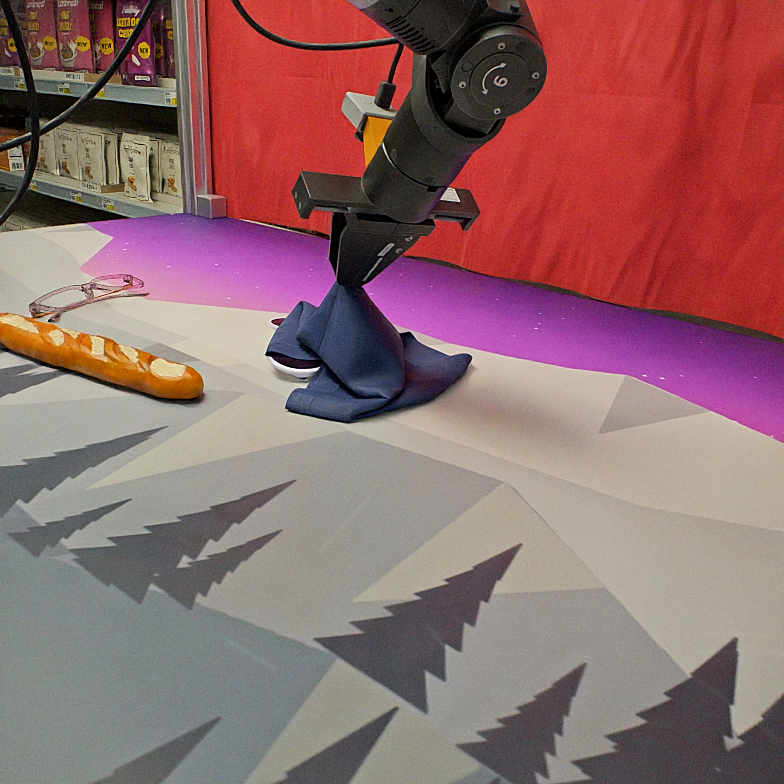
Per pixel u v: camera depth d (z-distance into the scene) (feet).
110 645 1.085
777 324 2.719
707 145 2.718
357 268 1.930
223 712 0.983
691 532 1.456
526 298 3.032
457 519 1.453
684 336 2.663
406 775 0.909
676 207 2.825
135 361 1.929
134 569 1.253
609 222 2.971
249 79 4.021
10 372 2.016
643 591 1.273
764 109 2.579
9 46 7.238
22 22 7.356
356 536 1.380
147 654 1.073
